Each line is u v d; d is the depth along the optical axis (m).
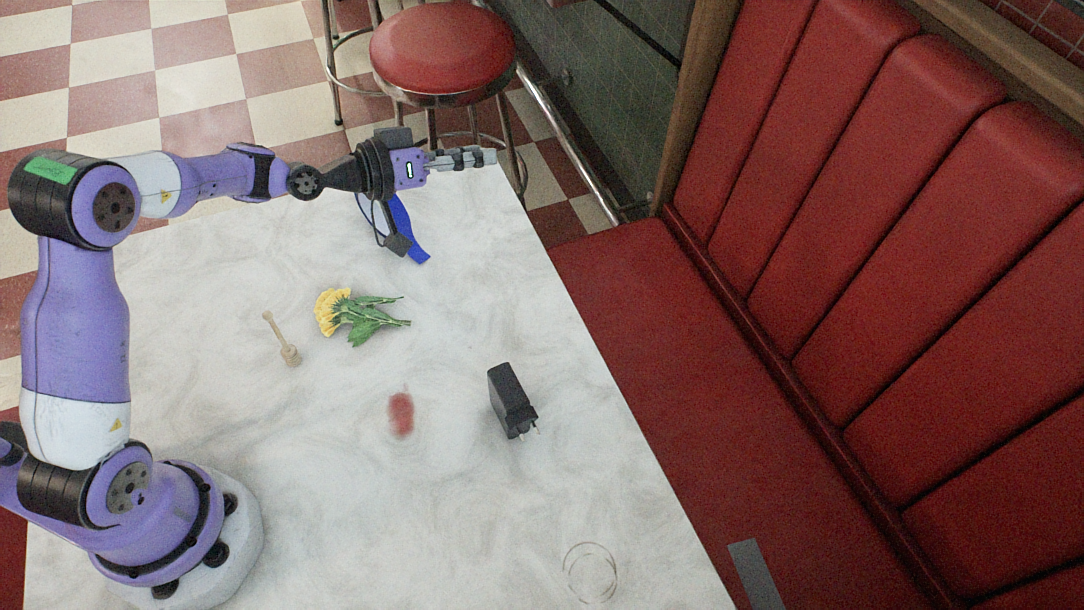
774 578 0.972
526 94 2.401
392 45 1.428
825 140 0.954
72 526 0.535
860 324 0.974
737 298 1.268
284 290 0.903
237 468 0.750
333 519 0.718
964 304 0.819
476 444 0.774
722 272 1.279
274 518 0.717
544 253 0.952
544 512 0.727
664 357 1.197
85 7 2.687
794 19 0.952
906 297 0.885
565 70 2.133
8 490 0.639
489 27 1.476
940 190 0.801
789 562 0.986
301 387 0.814
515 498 0.736
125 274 0.913
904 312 0.894
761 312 1.190
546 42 2.250
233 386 0.812
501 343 0.858
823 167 0.974
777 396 1.153
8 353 1.707
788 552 0.995
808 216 1.020
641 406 1.136
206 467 0.702
